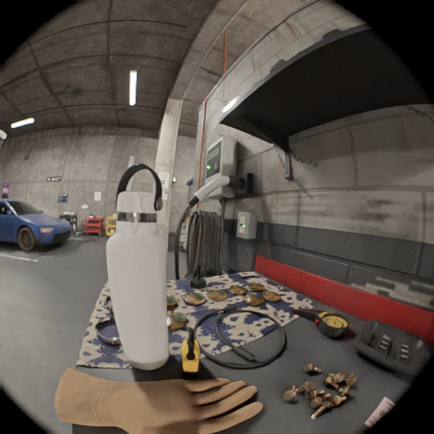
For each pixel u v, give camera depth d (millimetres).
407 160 116
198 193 620
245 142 740
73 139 4863
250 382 138
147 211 153
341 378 83
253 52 551
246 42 1686
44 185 4526
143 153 6420
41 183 4428
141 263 141
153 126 6075
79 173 5296
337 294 299
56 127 4184
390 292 161
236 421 69
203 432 55
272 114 369
